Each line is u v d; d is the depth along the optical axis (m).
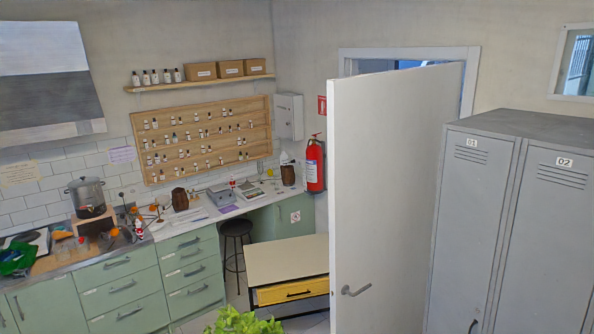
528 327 1.335
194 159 3.036
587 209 1.090
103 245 2.341
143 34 2.575
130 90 2.421
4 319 2.052
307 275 2.170
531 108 1.557
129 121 2.673
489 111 1.593
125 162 2.730
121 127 2.652
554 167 1.136
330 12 2.476
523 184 1.227
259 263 2.306
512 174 1.250
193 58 2.821
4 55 2.030
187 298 2.713
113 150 2.659
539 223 1.214
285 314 2.870
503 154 1.259
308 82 2.883
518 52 1.549
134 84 2.511
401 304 1.994
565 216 1.144
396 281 1.897
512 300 1.362
